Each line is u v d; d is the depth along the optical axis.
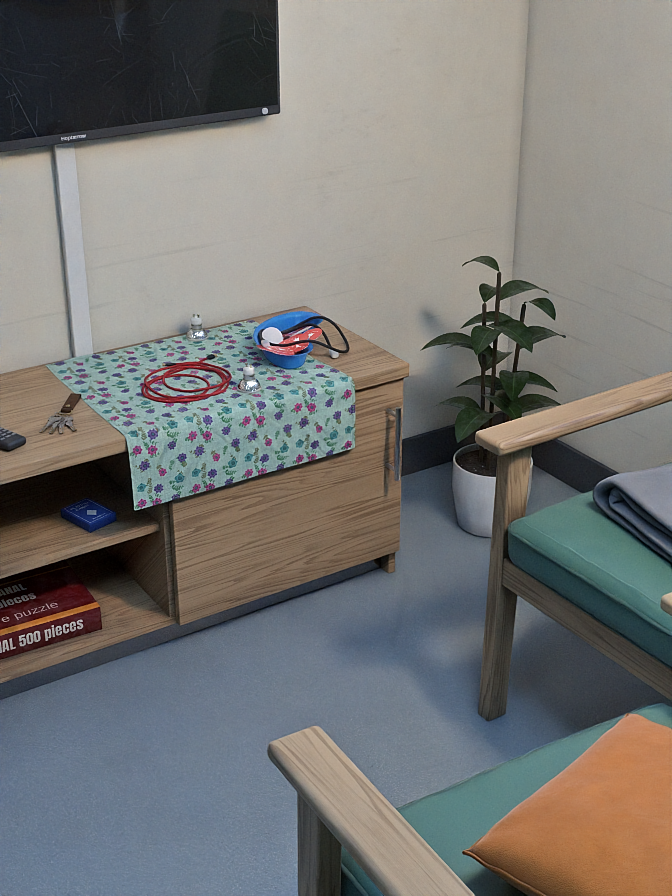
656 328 3.000
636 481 2.240
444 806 1.653
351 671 2.673
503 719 2.536
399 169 3.072
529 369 3.420
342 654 2.726
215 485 2.595
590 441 3.286
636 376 3.092
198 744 2.472
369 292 3.159
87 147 2.640
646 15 2.805
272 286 3.002
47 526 2.619
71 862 2.205
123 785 2.373
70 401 2.575
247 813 2.307
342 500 2.817
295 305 3.056
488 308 3.387
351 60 2.894
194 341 2.870
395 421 2.765
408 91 3.005
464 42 3.038
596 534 2.244
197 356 2.794
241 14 2.640
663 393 2.429
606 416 2.359
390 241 3.136
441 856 1.572
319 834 1.523
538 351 3.372
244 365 2.750
